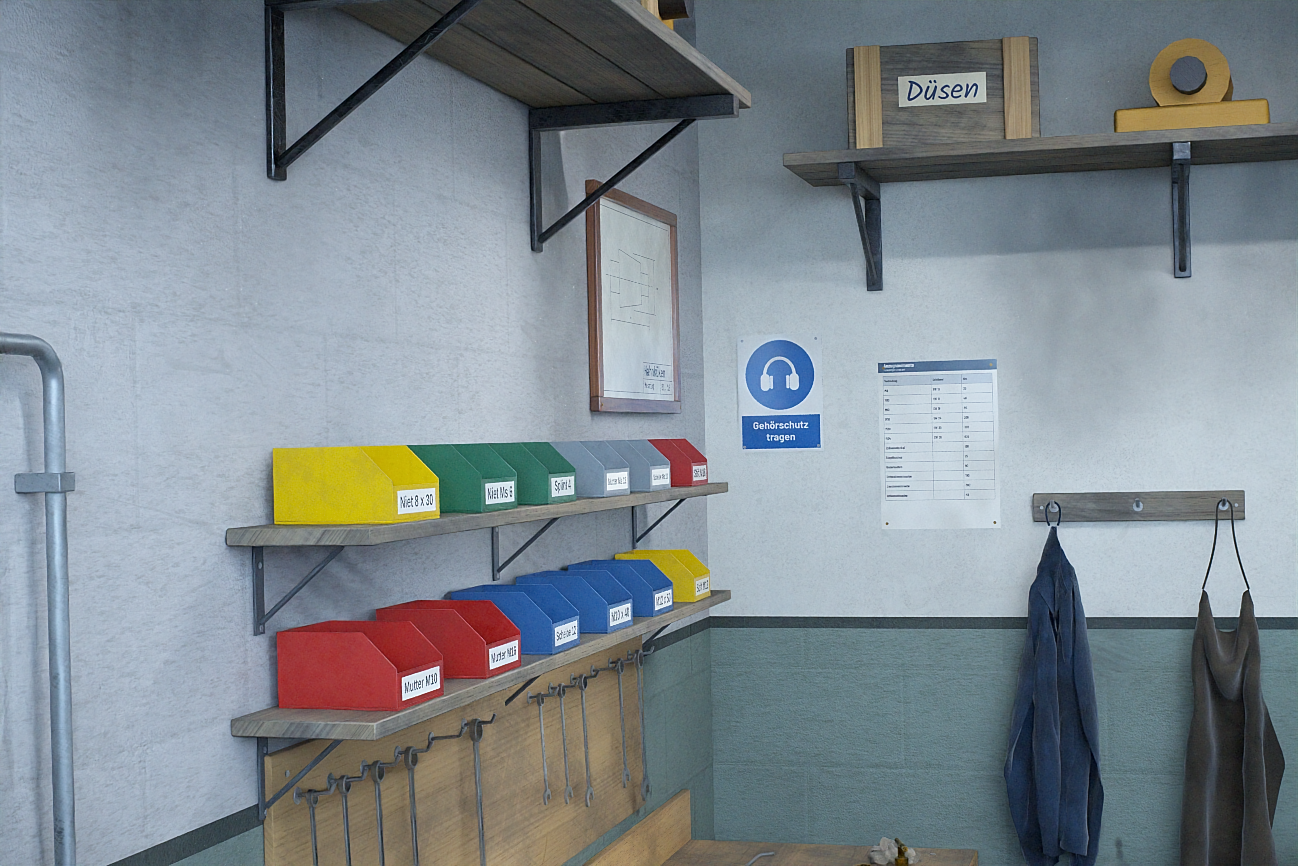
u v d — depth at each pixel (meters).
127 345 2.069
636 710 3.958
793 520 4.617
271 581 2.391
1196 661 4.258
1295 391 4.287
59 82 1.949
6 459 1.844
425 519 2.410
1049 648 4.332
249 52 2.366
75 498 1.961
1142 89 4.385
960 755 4.500
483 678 2.610
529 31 2.774
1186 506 4.337
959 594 4.503
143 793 2.075
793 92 4.620
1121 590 4.396
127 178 2.076
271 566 2.392
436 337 2.959
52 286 1.929
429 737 2.843
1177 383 4.362
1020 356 4.464
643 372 4.089
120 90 2.065
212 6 2.274
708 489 3.869
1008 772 4.382
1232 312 4.327
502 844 3.146
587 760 3.524
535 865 3.306
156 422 2.125
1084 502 4.402
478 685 2.554
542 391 3.459
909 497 4.534
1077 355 4.426
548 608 3.045
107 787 2.004
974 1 4.495
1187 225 4.344
